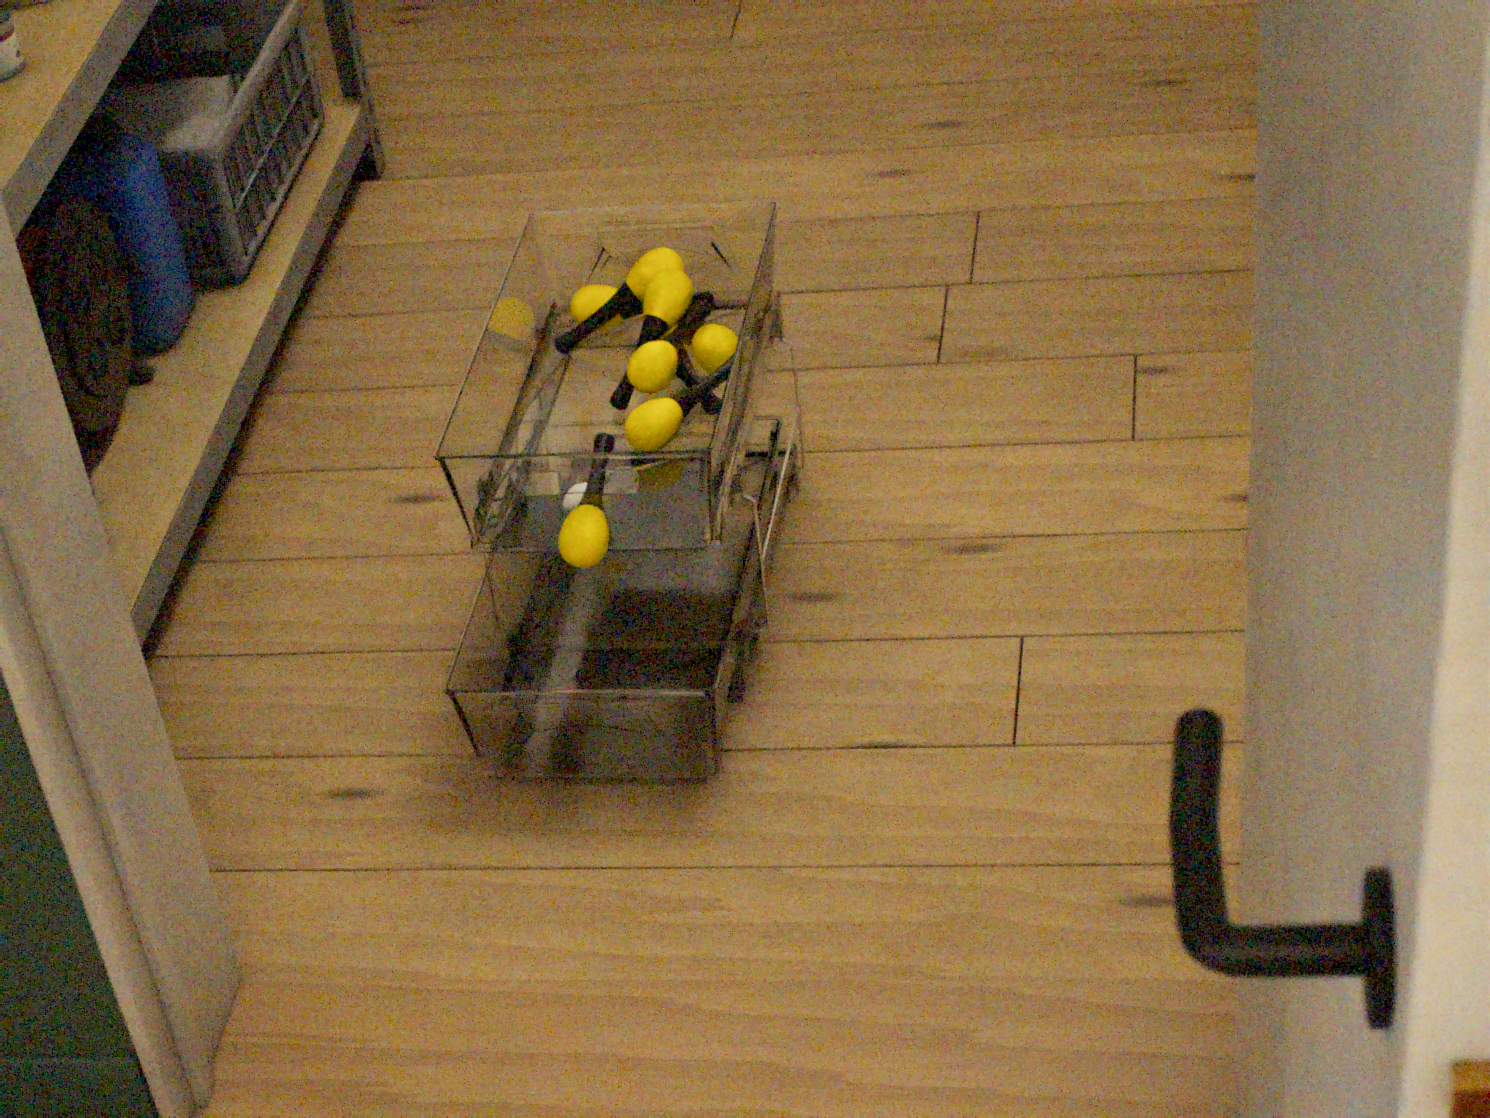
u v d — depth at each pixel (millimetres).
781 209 3387
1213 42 3540
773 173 3456
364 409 3188
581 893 2519
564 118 3649
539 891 2529
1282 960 888
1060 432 2947
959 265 3228
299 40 3400
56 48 2678
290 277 3251
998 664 2674
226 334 3153
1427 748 768
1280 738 1427
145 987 2270
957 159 3414
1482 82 635
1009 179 3359
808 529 2885
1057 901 2420
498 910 2518
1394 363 842
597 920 2489
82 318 2873
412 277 3397
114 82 3506
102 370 2927
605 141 3584
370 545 2981
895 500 2901
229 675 2846
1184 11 3614
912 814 2532
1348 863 1031
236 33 3431
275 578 2962
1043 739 2583
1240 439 2890
